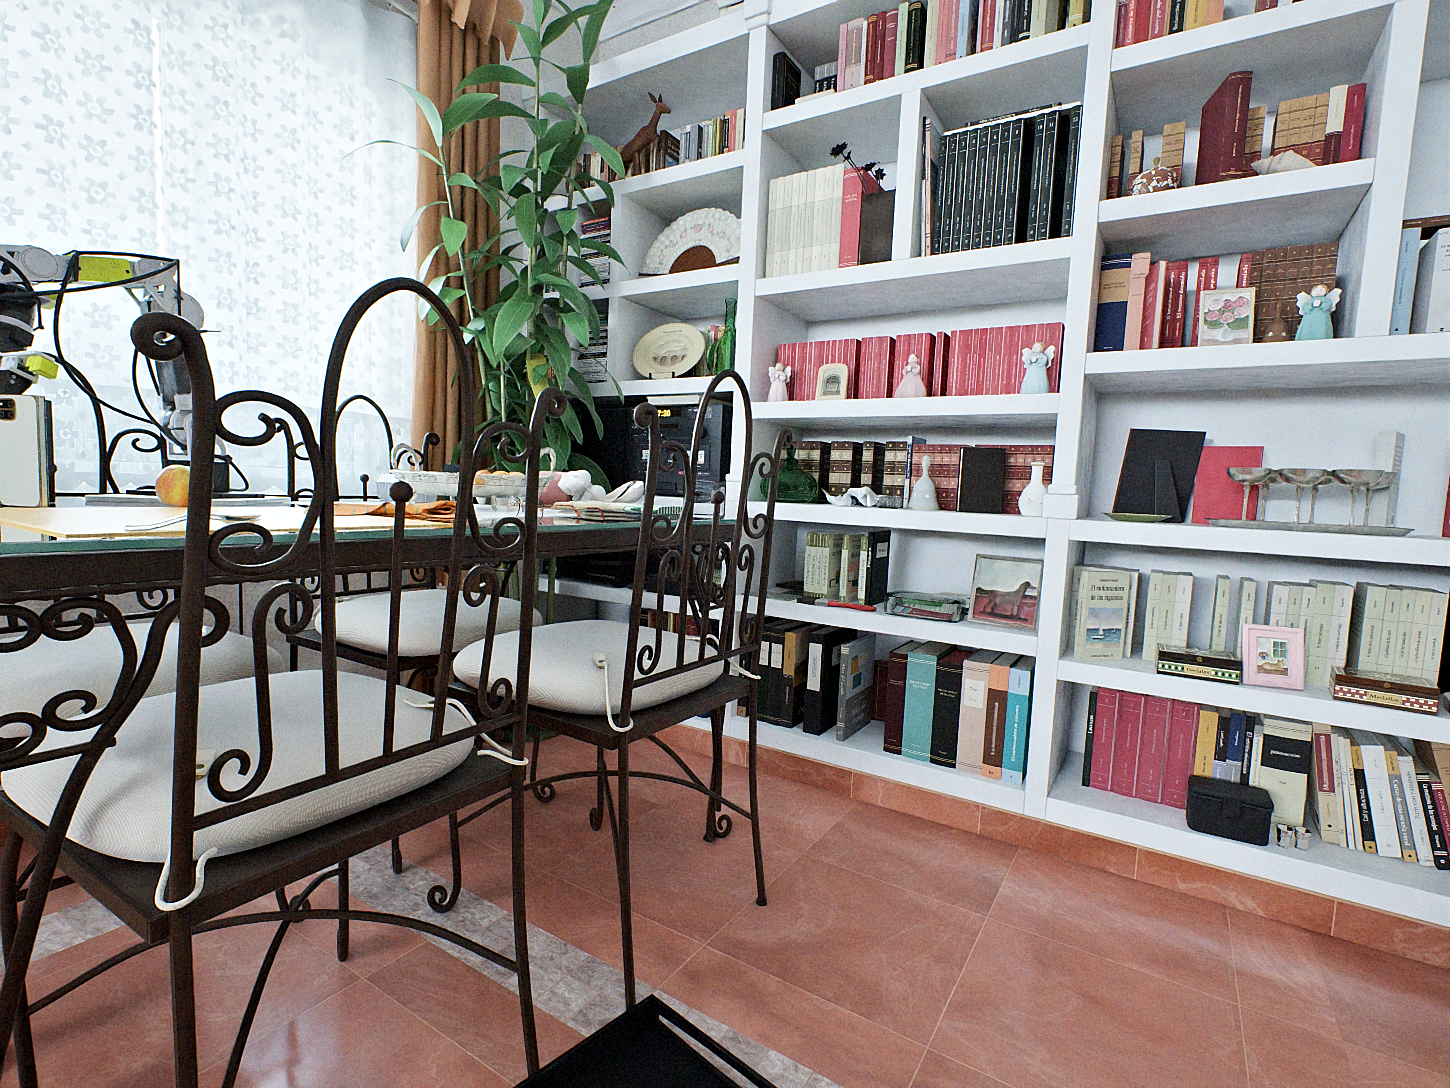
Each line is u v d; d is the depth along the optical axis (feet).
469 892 4.636
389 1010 3.595
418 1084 3.168
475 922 4.329
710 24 6.857
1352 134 4.763
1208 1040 3.629
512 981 3.837
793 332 7.451
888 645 7.411
